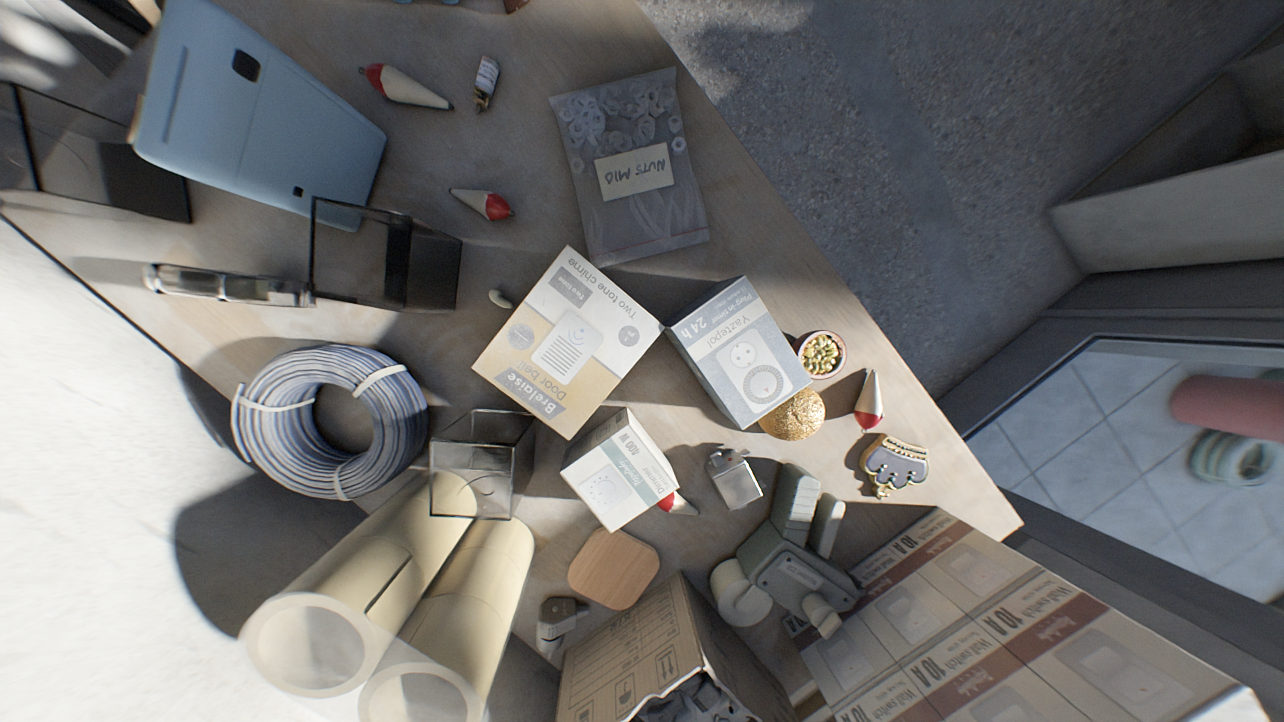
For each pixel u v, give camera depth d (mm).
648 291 306
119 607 196
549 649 326
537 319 252
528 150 281
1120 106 1043
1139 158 1035
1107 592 615
